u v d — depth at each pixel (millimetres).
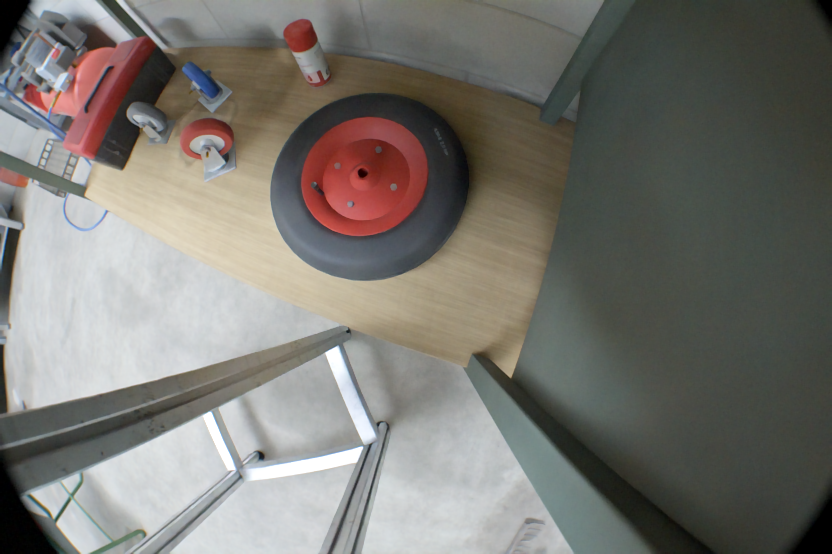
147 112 502
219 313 773
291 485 705
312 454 617
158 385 157
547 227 599
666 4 188
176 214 600
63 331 742
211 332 765
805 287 61
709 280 125
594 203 314
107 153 535
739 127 111
